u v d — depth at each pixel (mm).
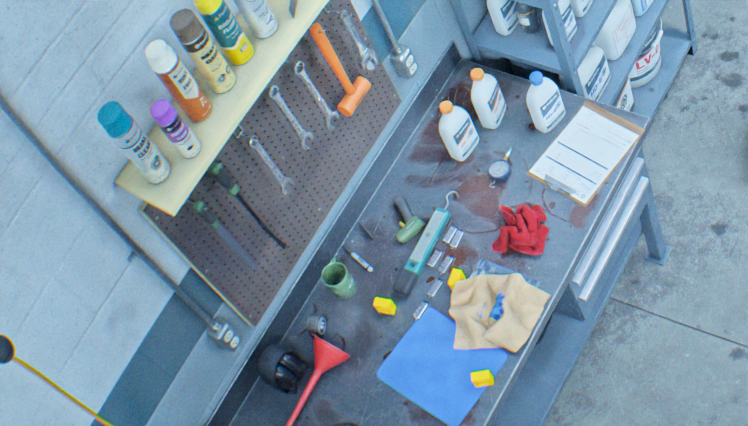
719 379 3678
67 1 2073
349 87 2953
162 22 2355
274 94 2688
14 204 2029
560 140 3370
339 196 3183
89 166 2225
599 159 3304
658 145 4354
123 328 2414
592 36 3599
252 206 2770
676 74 4567
